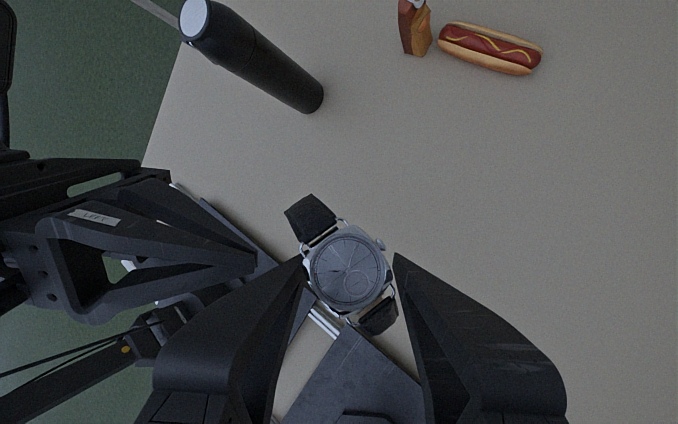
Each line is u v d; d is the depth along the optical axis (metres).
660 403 0.339
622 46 0.340
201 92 0.655
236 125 0.613
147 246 0.109
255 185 0.597
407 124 0.455
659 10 0.326
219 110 0.633
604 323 0.358
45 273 0.108
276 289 0.095
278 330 0.105
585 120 0.358
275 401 0.597
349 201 0.504
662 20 0.325
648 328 0.341
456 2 0.417
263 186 0.587
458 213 0.427
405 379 0.447
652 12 0.328
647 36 0.331
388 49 0.463
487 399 0.059
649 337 0.341
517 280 0.397
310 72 0.528
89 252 0.118
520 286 0.396
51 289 0.109
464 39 0.387
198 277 0.124
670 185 0.327
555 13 0.367
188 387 0.063
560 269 0.376
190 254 0.117
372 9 0.472
